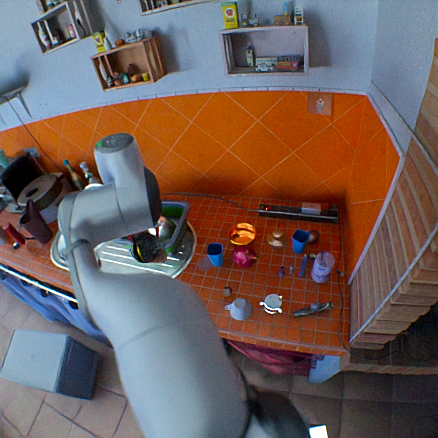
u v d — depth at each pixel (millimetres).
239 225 1176
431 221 368
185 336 204
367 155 794
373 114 712
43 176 1534
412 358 669
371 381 1323
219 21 751
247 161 1185
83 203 359
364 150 835
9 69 1069
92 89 1091
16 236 1285
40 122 1329
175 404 162
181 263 1129
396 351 703
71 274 279
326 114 895
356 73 751
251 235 1172
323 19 652
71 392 1330
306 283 959
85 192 375
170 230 1164
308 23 678
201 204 1377
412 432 1016
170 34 824
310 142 1014
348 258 973
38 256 1299
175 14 759
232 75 784
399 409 1144
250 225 1152
